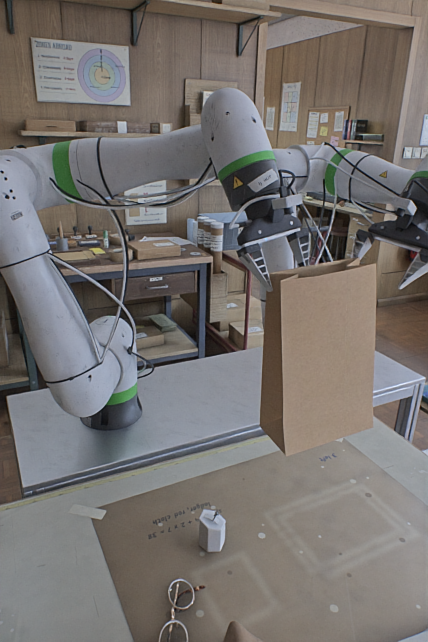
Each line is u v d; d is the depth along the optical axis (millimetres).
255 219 822
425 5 3486
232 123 788
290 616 741
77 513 926
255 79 3150
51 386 934
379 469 1072
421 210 914
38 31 2564
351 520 928
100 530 889
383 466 1083
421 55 3620
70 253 2535
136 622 726
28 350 2471
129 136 2705
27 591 770
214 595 771
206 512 857
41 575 798
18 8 2493
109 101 2816
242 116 790
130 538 874
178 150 934
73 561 825
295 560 838
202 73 2991
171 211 3224
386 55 4906
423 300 4553
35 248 860
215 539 840
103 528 894
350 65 5387
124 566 818
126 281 946
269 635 713
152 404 1269
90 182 961
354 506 963
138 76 2848
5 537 869
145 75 2862
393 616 746
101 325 1107
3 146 2682
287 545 868
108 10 2666
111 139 963
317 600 768
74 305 927
